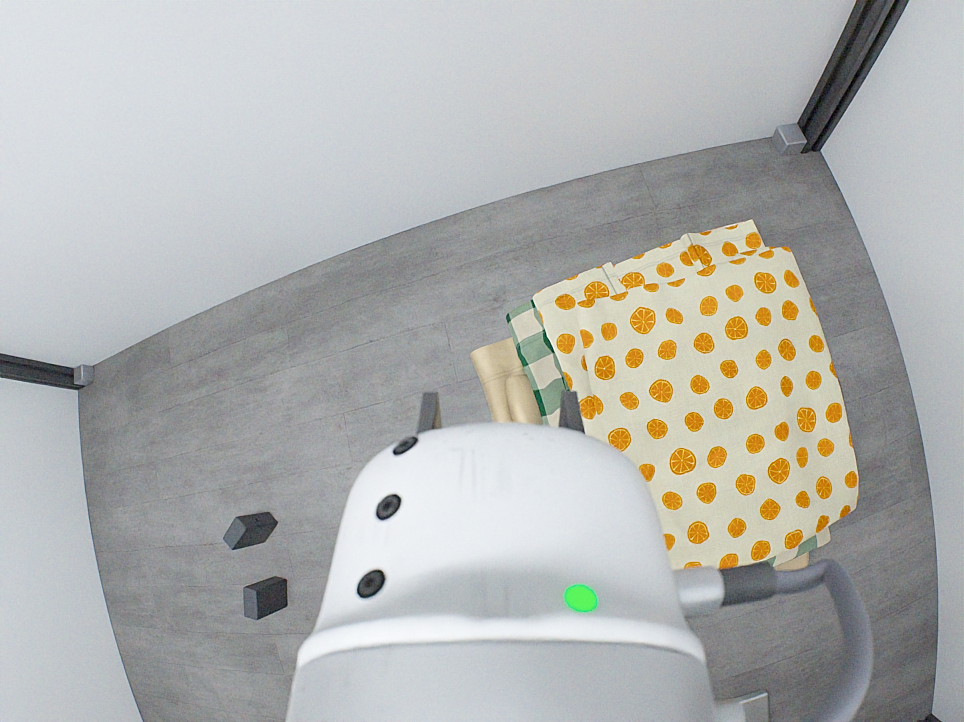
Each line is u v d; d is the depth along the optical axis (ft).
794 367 1.320
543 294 1.583
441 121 1.216
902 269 1.186
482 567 0.250
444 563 0.255
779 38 0.985
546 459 0.314
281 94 0.961
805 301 1.334
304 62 0.888
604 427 1.438
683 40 1.009
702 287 1.438
